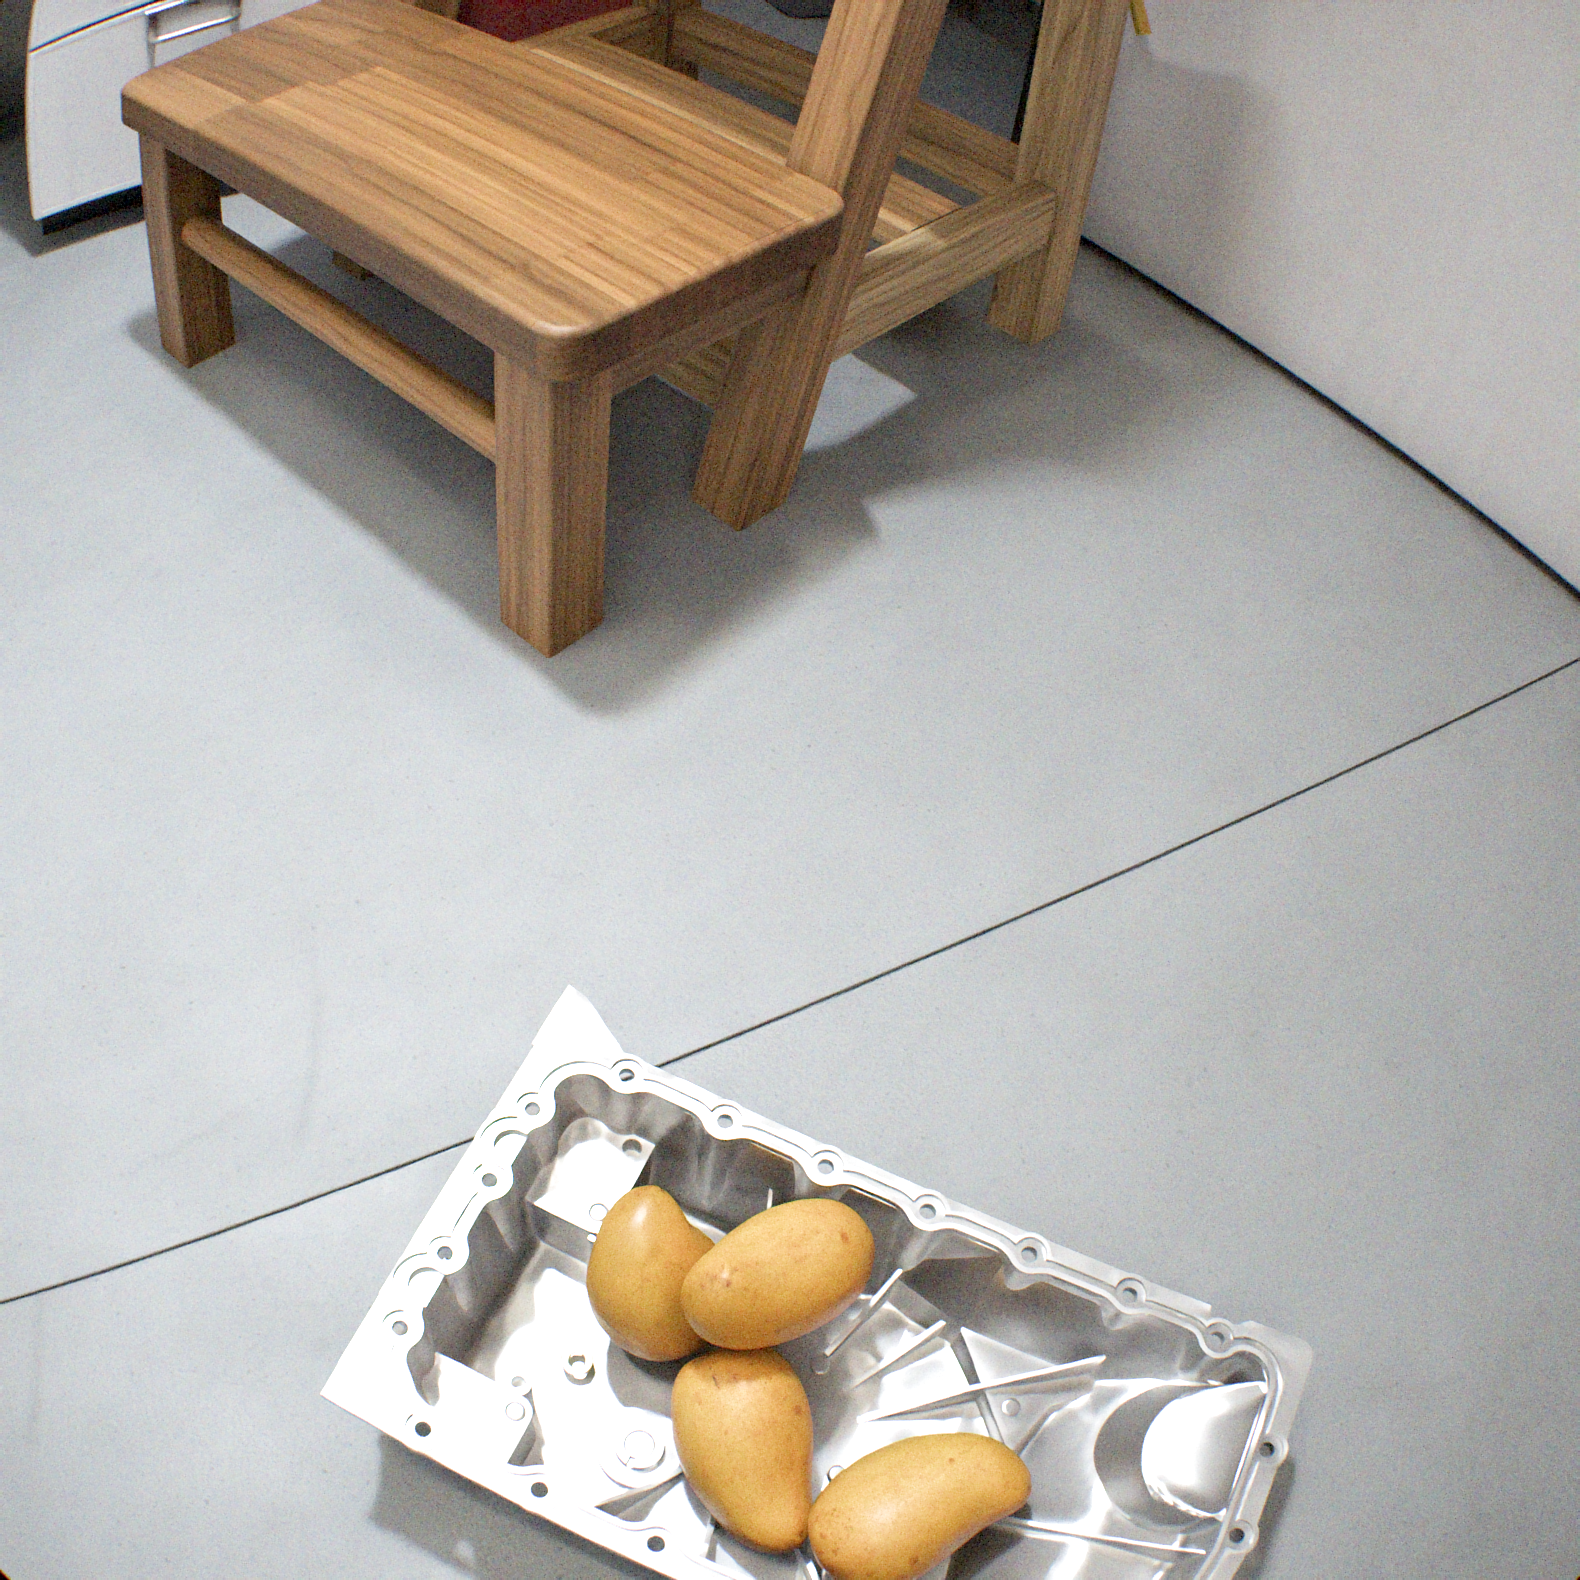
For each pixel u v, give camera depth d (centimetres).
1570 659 119.9
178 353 121.6
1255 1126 87.5
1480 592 123.6
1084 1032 90.6
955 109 170.4
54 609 102.3
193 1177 77.2
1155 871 99.1
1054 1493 67.7
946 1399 71.7
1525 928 99.8
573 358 83.2
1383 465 133.6
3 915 85.6
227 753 96.0
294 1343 72.1
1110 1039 90.4
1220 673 112.1
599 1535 58.8
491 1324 74.0
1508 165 107.2
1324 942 97.0
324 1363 71.7
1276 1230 83.1
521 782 97.6
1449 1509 71.5
